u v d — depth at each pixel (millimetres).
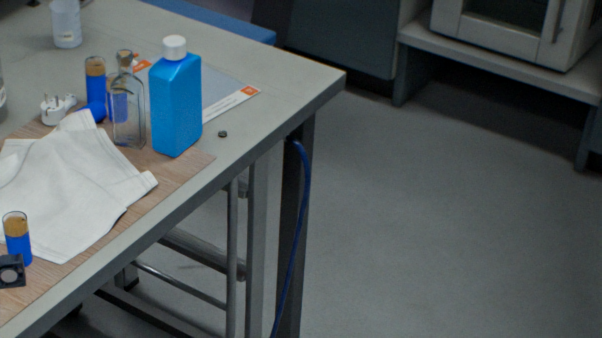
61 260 1436
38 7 1977
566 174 3063
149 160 1605
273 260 2826
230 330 2482
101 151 1619
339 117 3315
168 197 1538
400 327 2626
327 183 3067
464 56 3073
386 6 3122
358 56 3283
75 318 2686
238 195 2260
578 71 2976
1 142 1653
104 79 1696
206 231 2924
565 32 2876
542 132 3222
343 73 1773
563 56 2918
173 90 1523
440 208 2966
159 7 2122
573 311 2647
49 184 1538
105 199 1507
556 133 3216
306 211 1999
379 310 2673
